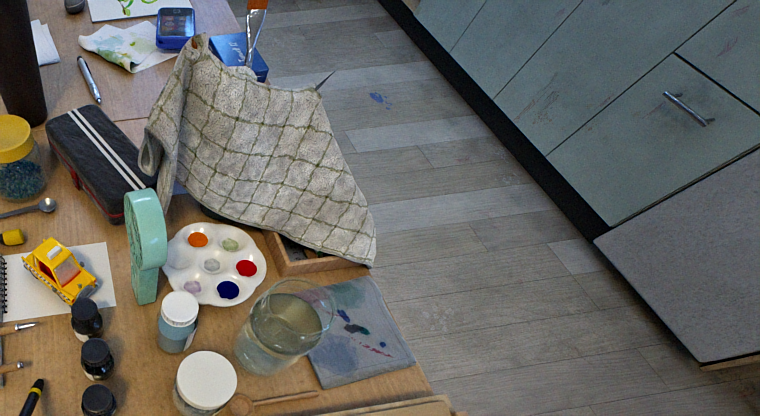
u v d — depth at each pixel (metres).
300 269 0.408
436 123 1.639
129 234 0.332
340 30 1.970
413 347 1.180
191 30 0.594
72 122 0.477
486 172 1.506
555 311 1.228
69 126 0.474
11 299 0.411
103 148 0.455
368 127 1.635
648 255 1.167
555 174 1.413
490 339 1.188
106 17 0.656
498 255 1.329
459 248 1.345
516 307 1.237
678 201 1.090
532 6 1.358
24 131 0.417
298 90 0.306
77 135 0.466
